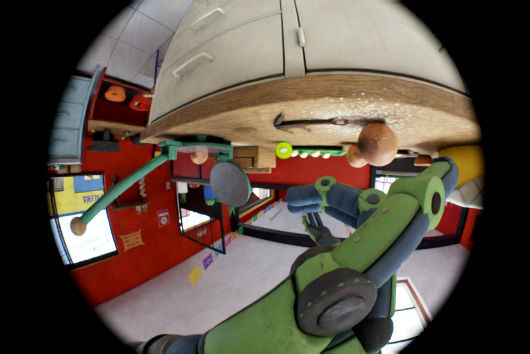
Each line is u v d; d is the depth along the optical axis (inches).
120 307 25.41
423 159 14.03
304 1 5.88
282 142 17.27
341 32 5.46
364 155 7.60
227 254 98.13
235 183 20.89
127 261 43.49
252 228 130.86
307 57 6.66
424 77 3.74
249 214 177.67
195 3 12.47
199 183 42.42
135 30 13.59
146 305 35.16
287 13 6.64
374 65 5.13
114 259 36.82
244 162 22.19
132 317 24.46
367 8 4.01
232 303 52.31
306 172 30.26
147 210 60.31
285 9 6.63
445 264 36.44
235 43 8.53
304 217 17.64
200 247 98.16
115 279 33.48
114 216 41.72
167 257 68.90
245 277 73.92
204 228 103.88
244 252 102.98
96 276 24.22
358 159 13.96
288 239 116.89
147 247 57.13
